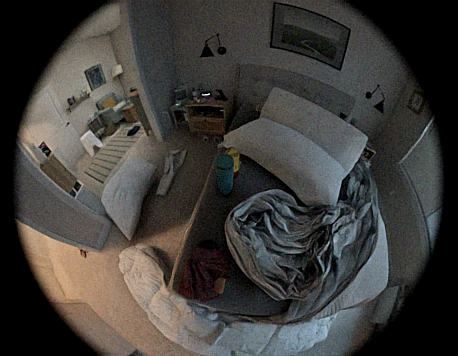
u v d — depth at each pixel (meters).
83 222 0.589
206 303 0.363
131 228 0.805
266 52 0.946
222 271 0.387
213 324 0.433
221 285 0.382
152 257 0.722
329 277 0.341
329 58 0.690
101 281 0.556
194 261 0.422
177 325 0.411
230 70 1.255
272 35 0.723
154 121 1.369
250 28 0.718
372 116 0.921
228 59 1.126
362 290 0.252
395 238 0.528
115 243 0.829
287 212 0.491
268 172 0.756
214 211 0.611
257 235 0.423
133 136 1.838
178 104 1.451
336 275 0.327
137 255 0.693
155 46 0.761
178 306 0.511
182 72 1.345
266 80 1.184
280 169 0.658
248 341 0.354
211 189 0.684
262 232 0.442
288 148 0.631
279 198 0.565
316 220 0.464
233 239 0.414
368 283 0.261
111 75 1.633
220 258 0.424
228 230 0.431
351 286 0.274
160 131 1.526
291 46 0.773
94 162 1.499
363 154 1.102
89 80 1.100
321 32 0.461
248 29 0.734
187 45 0.982
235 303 0.361
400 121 0.499
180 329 0.389
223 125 1.409
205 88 1.543
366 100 0.819
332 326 0.343
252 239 0.417
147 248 0.805
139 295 0.497
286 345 0.288
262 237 0.438
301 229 0.466
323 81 0.982
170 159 1.330
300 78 1.013
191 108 1.390
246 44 0.912
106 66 1.319
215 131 1.509
